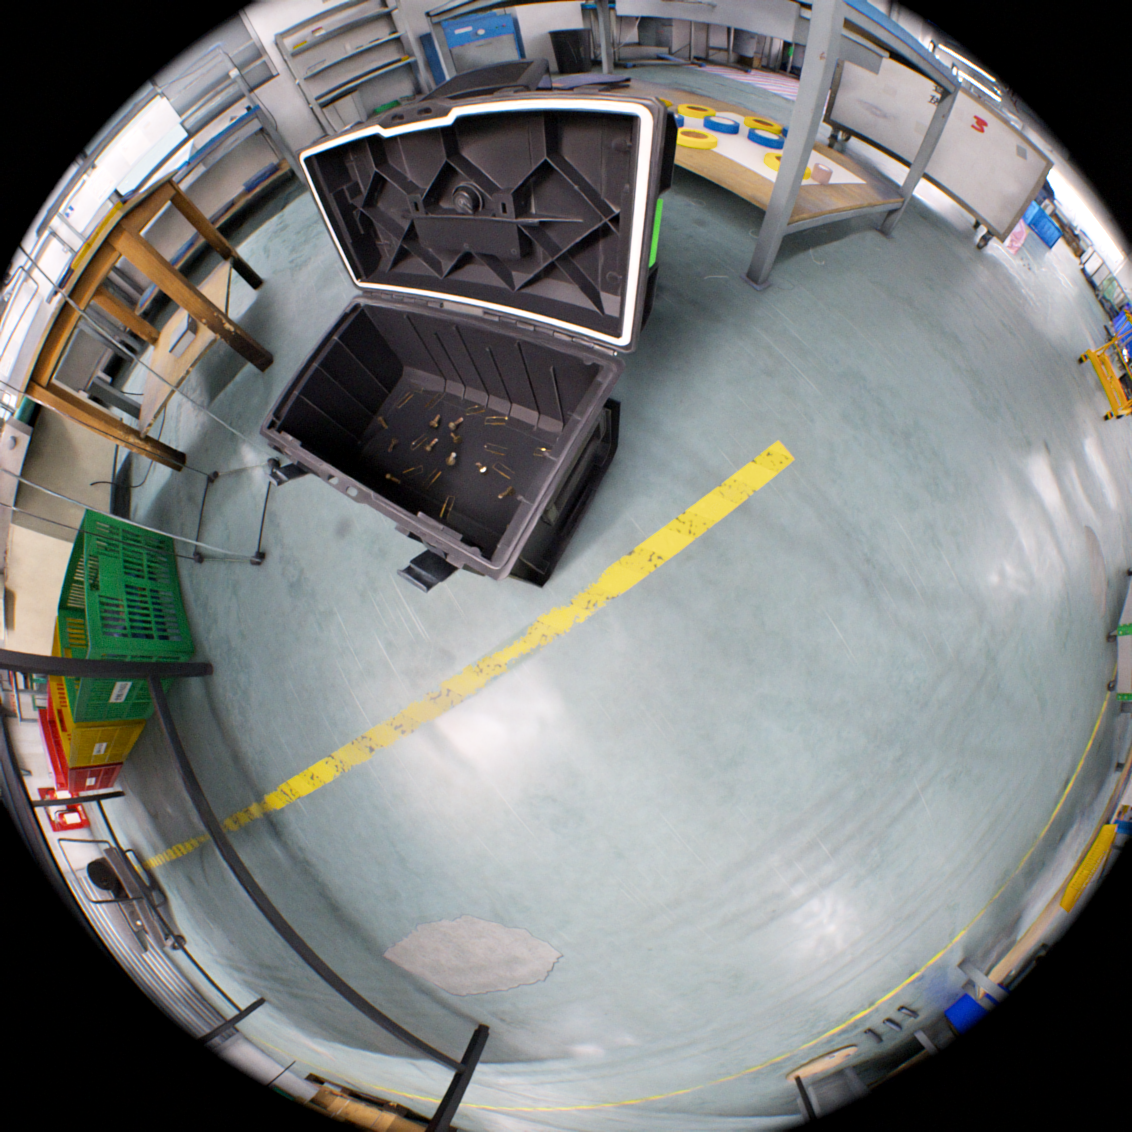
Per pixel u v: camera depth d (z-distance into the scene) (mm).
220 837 379
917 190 880
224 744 623
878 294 713
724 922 462
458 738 595
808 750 532
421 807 570
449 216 371
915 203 841
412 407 722
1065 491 525
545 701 597
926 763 481
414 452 698
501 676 612
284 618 672
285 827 569
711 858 505
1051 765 354
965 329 672
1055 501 529
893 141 643
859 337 686
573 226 359
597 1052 346
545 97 171
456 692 612
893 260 744
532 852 538
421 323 534
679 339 715
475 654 623
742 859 497
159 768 617
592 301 435
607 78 778
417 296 503
